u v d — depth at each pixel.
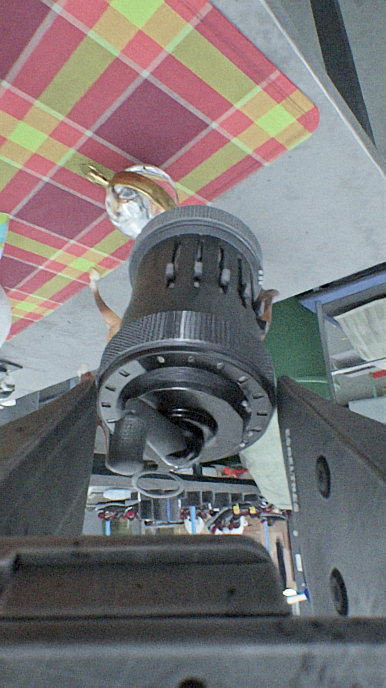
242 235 0.171
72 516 0.110
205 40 0.292
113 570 0.053
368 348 1.955
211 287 0.144
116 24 0.280
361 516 0.079
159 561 0.054
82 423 0.119
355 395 4.149
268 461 3.407
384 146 1.429
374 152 0.407
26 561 0.055
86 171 0.390
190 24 0.283
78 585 0.051
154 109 0.337
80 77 0.311
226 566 0.053
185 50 0.297
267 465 3.442
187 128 0.354
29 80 0.311
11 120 0.339
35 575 0.052
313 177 0.415
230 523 4.826
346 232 0.496
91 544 0.055
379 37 1.109
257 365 0.128
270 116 0.348
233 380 0.127
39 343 0.727
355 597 0.082
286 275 0.573
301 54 0.308
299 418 0.112
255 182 0.417
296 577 10.034
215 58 0.304
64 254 0.501
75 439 0.113
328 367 1.803
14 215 0.437
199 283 0.147
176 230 0.168
